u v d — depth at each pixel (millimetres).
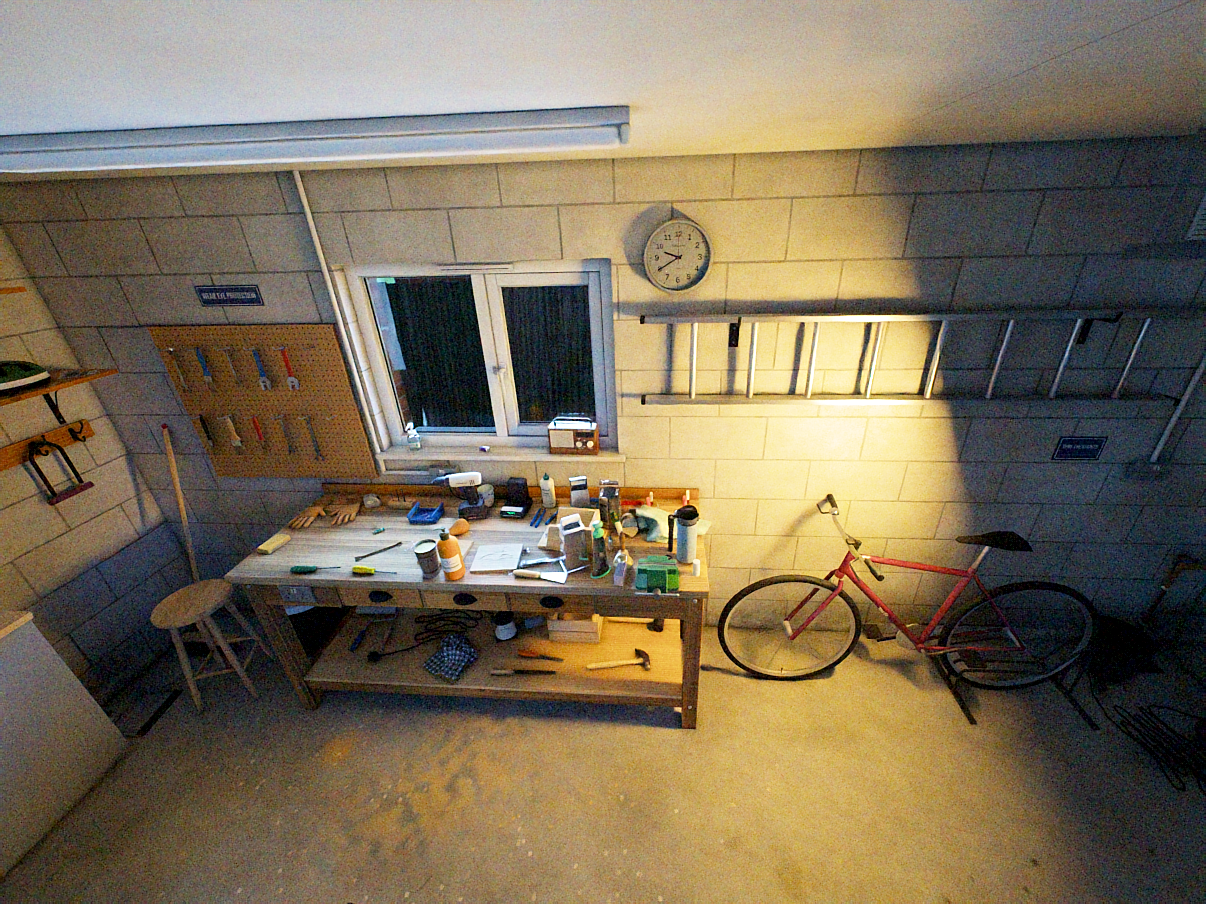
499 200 1815
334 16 491
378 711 2306
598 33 557
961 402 1941
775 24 546
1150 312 1744
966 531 2318
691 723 2164
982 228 1739
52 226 1983
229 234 1945
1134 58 715
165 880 1728
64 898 1689
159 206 1916
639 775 2010
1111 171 1635
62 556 2208
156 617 2113
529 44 586
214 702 2374
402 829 1854
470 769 2050
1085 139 1596
